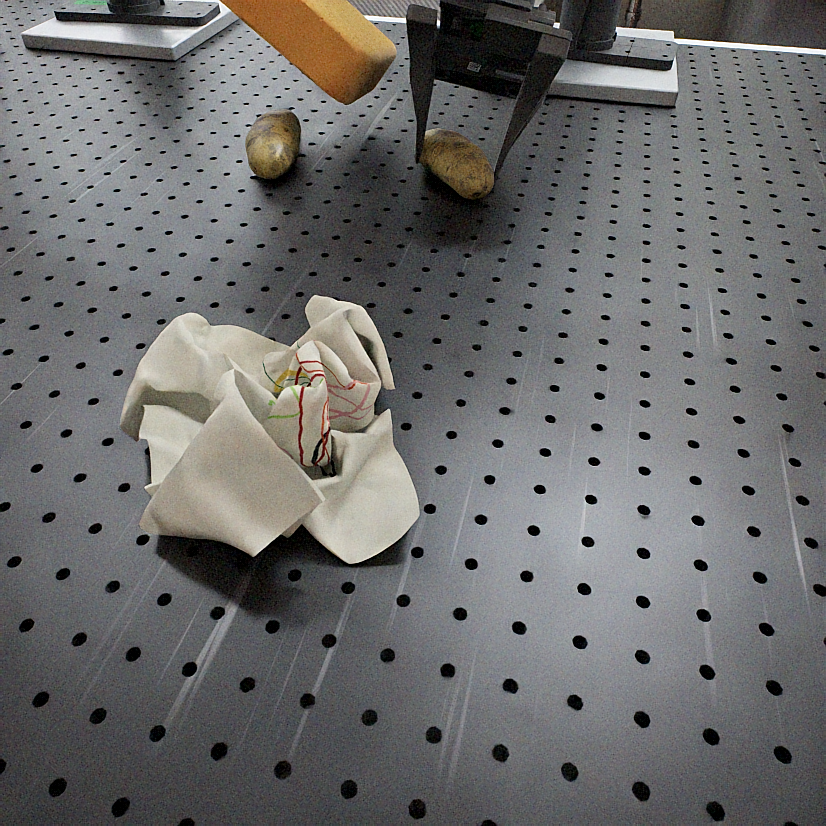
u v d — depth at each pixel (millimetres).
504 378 384
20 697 255
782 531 309
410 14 442
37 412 365
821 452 344
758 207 527
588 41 711
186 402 357
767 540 306
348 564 297
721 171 571
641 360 396
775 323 421
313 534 296
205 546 304
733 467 337
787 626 276
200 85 716
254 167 543
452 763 239
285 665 264
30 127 637
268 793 232
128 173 569
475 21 479
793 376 385
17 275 465
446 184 554
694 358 397
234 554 301
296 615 280
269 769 238
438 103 680
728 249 483
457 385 380
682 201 534
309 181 558
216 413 271
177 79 729
